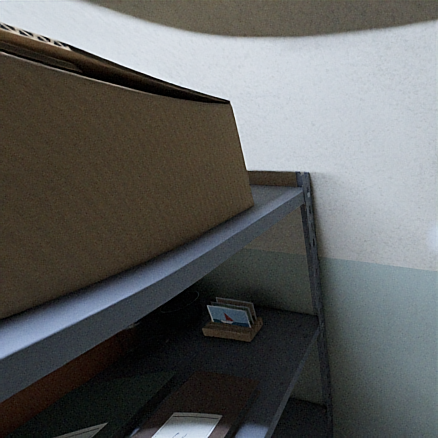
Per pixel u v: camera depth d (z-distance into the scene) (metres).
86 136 0.274
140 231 0.304
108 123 0.284
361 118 0.524
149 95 0.312
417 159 0.528
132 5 0.560
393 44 0.460
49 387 0.671
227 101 0.414
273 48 0.515
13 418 0.660
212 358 0.676
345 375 0.877
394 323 0.728
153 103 0.314
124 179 0.290
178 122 0.336
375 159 0.551
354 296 0.726
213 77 0.570
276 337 0.716
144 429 0.561
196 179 0.361
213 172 0.389
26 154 0.255
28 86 0.260
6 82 0.255
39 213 0.259
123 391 0.627
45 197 0.260
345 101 0.519
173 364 0.682
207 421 0.540
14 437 0.625
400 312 0.706
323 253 0.692
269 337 0.717
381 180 0.566
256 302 0.843
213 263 0.342
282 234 0.701
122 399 0.615
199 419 0.545
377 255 0.650
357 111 0.521
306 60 0.507
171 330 0.774
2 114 0.252
